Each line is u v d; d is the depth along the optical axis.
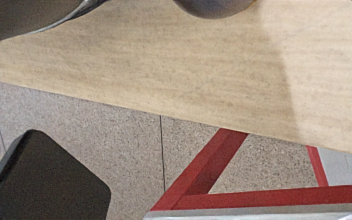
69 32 0.293
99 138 1.618
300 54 0.216
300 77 0.221
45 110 1.715
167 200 0.466
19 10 0.141
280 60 0.223
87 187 0.102
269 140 1.229
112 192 1.726
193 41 0.245
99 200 0.104
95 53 0.289
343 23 0.199
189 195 0.460
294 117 0.233
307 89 0.222
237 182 1.361
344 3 0.194
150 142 1.485
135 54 0.271
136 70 0.277
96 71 0.296
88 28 0.282
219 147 0.566
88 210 0.098
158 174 1.537
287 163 1.232
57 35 0.300
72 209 0.094
